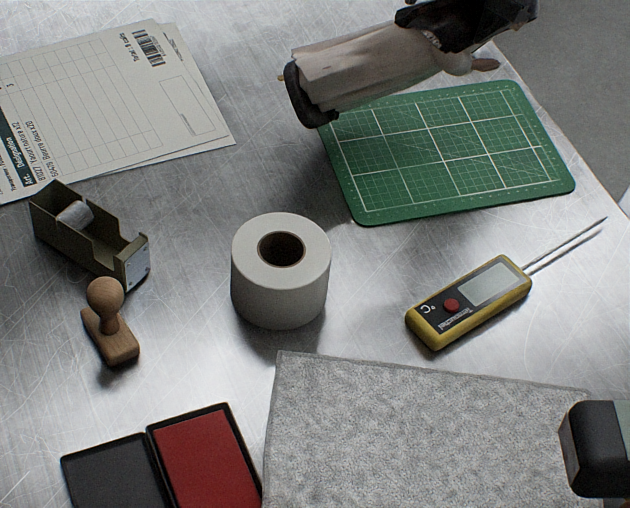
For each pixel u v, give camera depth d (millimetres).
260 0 1307
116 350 955
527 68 2633
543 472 917
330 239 1075
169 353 977
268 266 970
